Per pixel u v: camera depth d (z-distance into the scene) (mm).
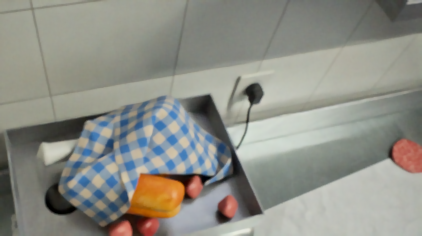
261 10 736
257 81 914
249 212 625
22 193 614
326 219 1026
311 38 846
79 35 672
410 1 438
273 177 1075
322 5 769
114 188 532
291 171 1088
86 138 583
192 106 698
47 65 710
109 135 580
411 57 1022
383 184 1087
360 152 1134
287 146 1127
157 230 601
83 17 643
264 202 1038
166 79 832
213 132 694
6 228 958
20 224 557
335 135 1156
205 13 706
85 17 644
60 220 598
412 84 1151
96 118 608
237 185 647
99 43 699
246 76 890
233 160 643
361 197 1063
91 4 626
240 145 1072
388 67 1033
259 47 825
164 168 555
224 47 796
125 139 555
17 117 808
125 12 657
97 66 745
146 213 550
